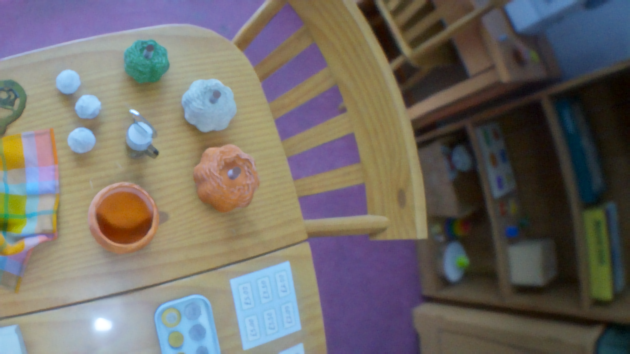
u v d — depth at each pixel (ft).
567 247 1.866
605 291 1.227
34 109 1.463
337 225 1.349
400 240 3.838
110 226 1.390
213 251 1.394
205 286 1.378
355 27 1.036
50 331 1.358
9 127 1.454
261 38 4.144
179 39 1.506
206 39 1.507
